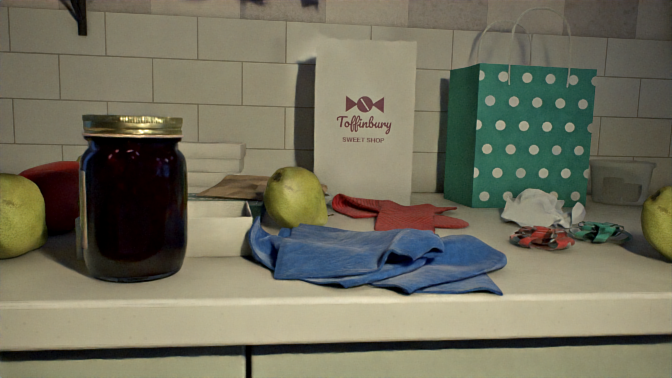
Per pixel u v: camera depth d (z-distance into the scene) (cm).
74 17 90.1
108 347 36.7
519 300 40.0
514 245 57.1
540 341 42.8
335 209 76.3
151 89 93.1
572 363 43.4
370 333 38.8
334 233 53.5
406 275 41.7
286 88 96.0
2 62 89.6
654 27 104.0
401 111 81.6
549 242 58.6
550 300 40.3
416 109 99.4
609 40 102.4
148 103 93.3
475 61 99.7
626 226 70.6
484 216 75.7
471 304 39.5
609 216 78.7
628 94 104.3
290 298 38.0
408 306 38.9
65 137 92.4
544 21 101.1
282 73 95.6
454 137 90.4
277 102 96.1
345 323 38.5
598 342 43.5
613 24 102.9
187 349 39.3
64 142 92.4
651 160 106.7
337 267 42.2
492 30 100.1
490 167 83.4
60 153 92.6
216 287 39.8
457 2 98.7
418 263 44.0
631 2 102.8
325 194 79.8
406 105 81.4
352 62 80.4
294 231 53.8
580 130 85.8
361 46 80.2
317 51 80.1
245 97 95.3
